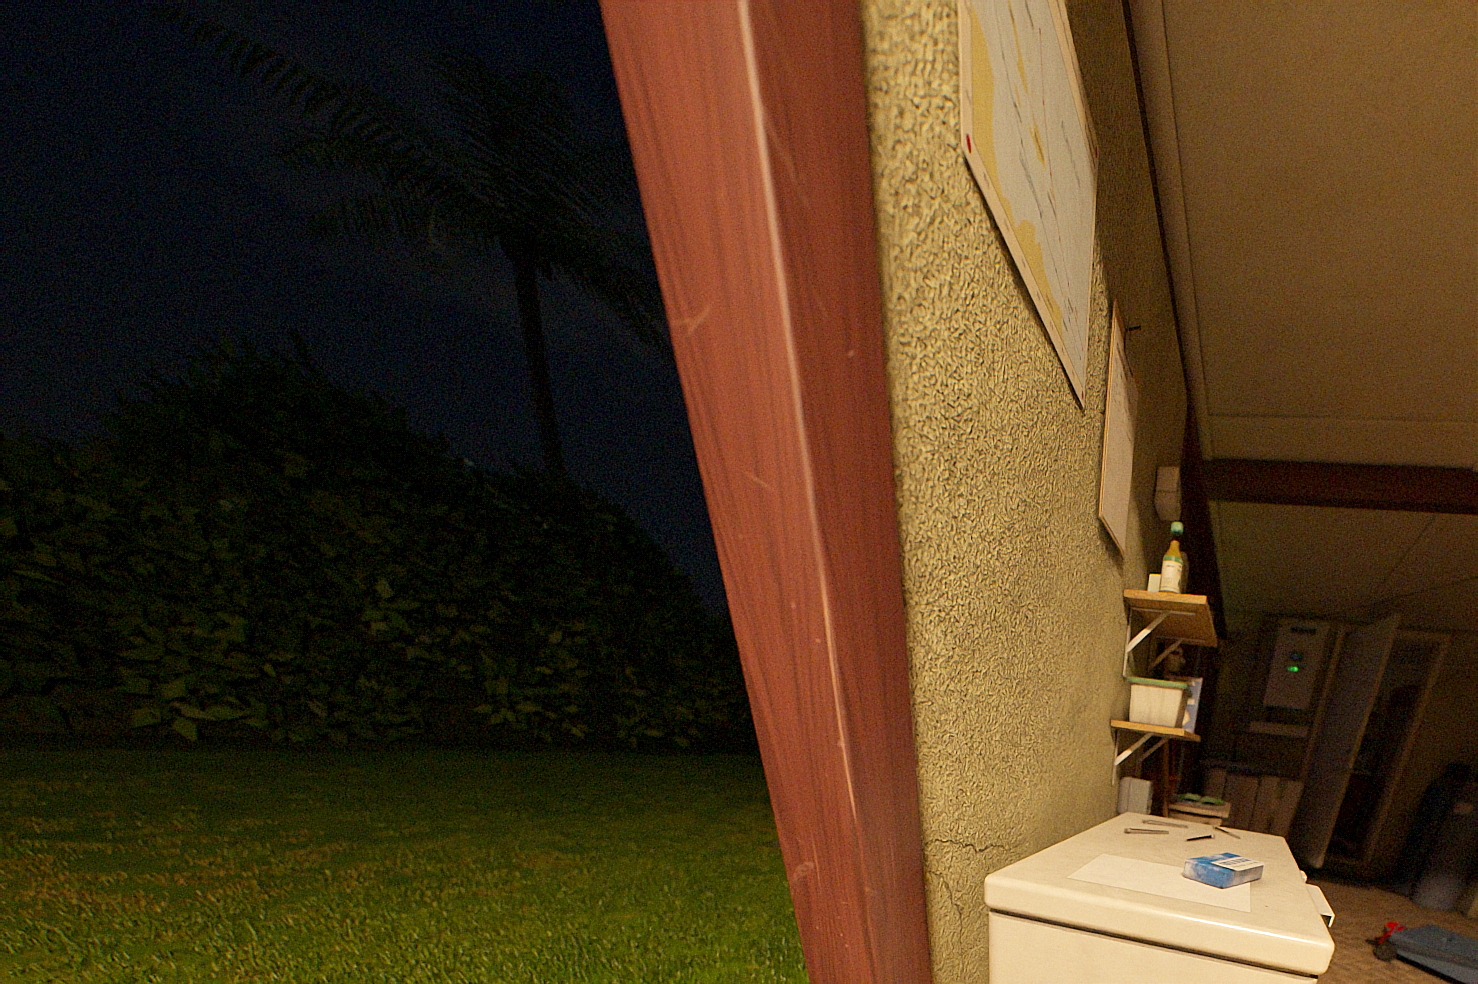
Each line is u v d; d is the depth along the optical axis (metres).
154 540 4.026
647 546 7.109
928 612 0.604
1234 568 3.440
